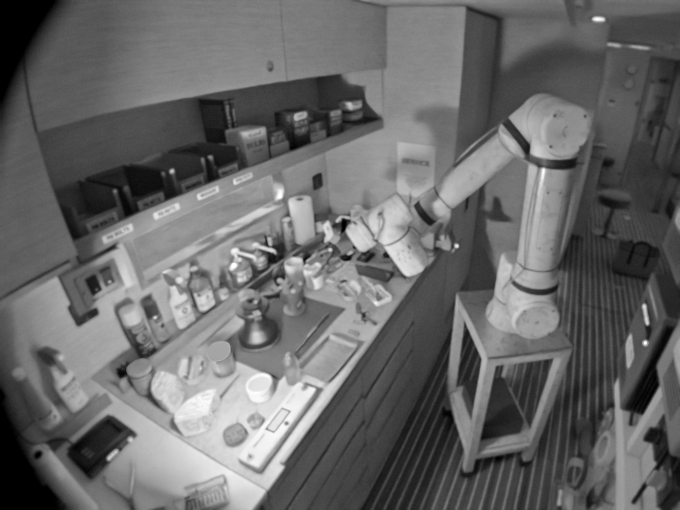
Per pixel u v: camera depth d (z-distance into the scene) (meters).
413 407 2.142
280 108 1.721
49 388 0.990
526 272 1.178
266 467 0.913
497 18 2.095
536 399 2.197
